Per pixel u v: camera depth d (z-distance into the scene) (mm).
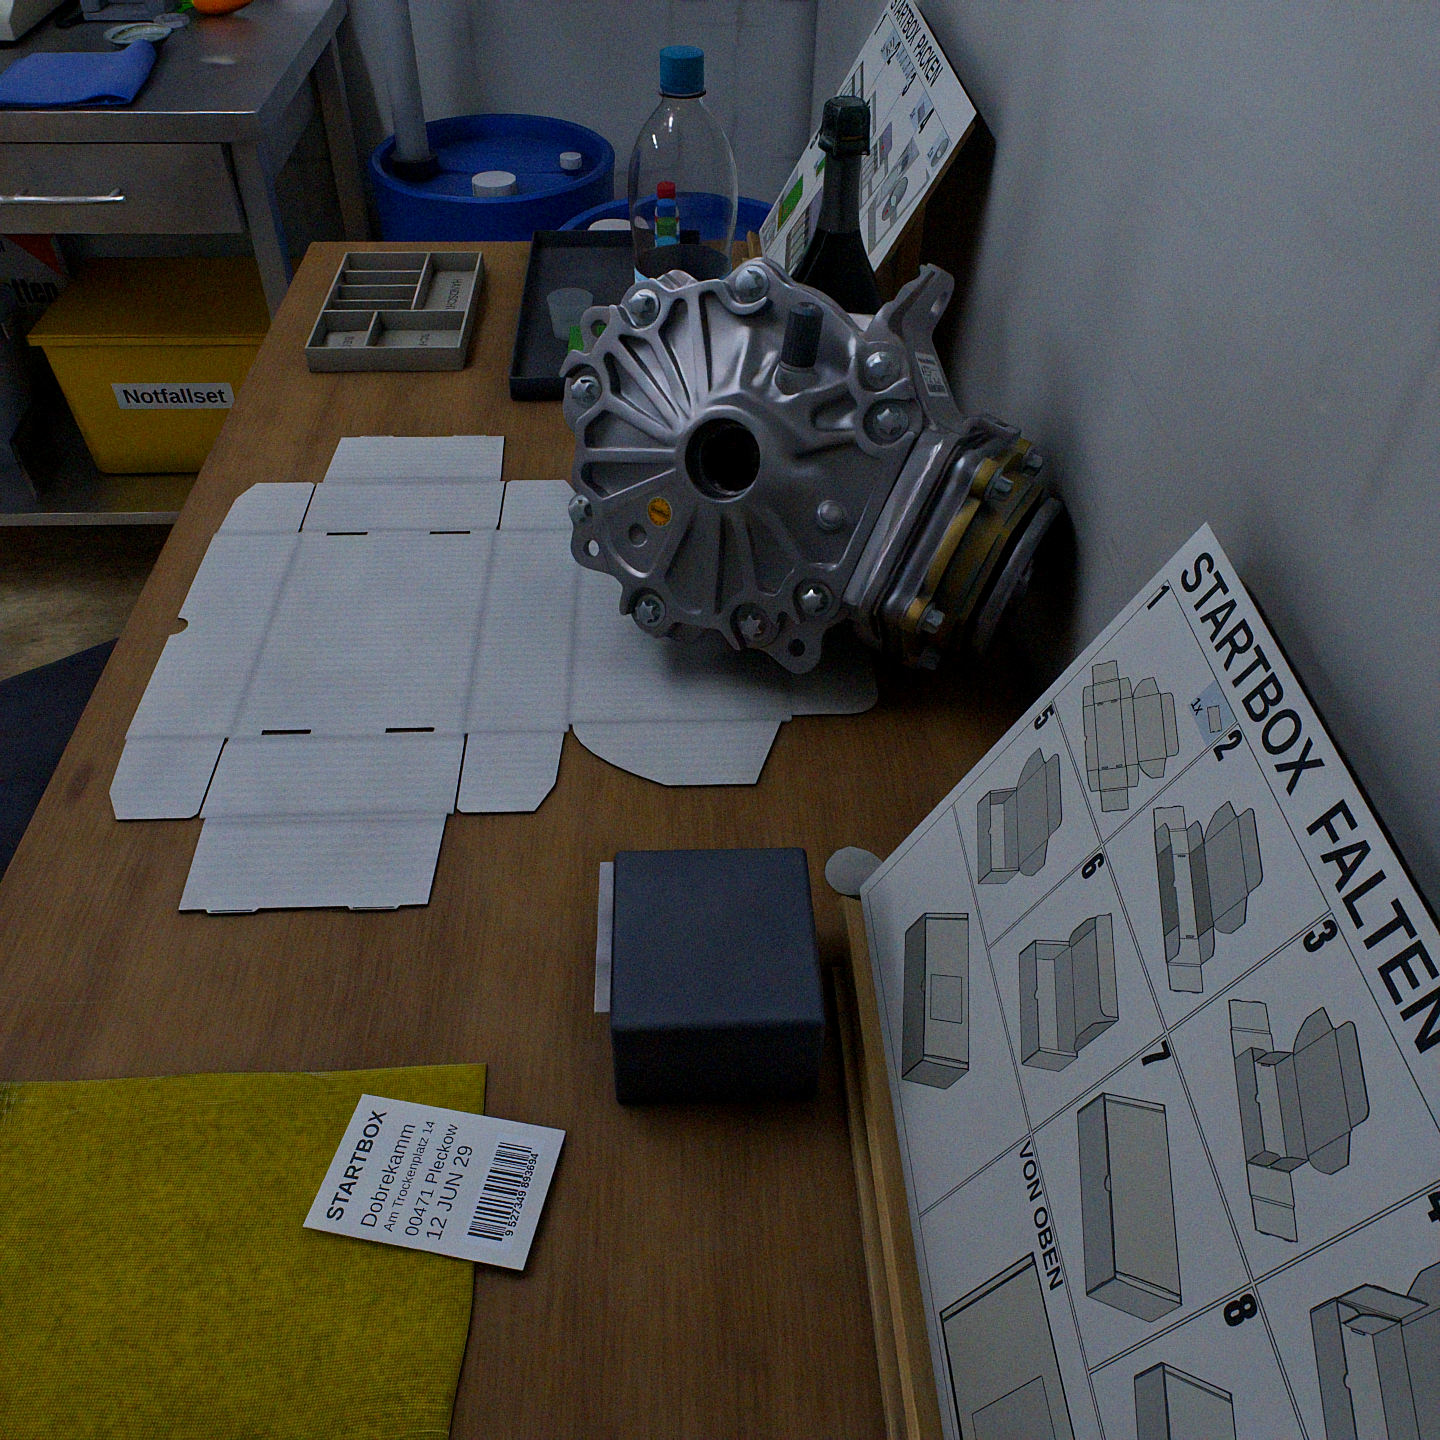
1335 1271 412
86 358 2114
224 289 2210
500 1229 630
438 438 1184
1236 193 609
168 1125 671
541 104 2320
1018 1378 521
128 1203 641
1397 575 479
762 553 864
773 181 2432
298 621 983
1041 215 924
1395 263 477
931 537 818
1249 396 599
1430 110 454
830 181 953
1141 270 732
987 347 1086
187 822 833
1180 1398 449
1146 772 575
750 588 864
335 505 1101
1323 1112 436
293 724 898
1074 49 844
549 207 2001
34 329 2090
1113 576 787
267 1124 673
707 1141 672
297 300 1399
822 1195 651
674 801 852
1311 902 470
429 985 742
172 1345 591
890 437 822
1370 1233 406
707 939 676
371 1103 681
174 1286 611
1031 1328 524
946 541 814
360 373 1280
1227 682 547
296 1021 723
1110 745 604
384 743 885
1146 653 603
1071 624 871
